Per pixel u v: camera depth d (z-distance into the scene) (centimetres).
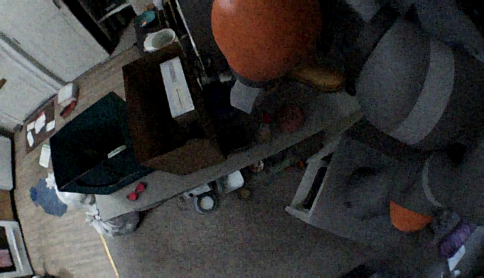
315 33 20.1
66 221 162.1
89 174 53.4
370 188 66.8
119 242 155.1
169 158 53.4
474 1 200.2
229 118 83.3
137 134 54.7
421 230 134.5
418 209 36.4
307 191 139.5
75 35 165.8
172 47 60.3
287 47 18.9
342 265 136.9
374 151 88.3
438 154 30.2
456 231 112.9
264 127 74.7
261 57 21.0
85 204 152.4
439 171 27.0
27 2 98.4
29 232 156.9
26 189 175.5
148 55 58.9
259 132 76.1
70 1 181.2
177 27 118.5
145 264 148.2
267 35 18.1
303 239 148.2
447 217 120.5
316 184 130.9
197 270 145.6
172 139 84.3
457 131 13.9
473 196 14.2
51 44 154.0
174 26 118.2
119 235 157.2
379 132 168.6
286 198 159.7
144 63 61.3
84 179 54.3
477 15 200.2
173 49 61.3
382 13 16.3
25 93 173.4
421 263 122.7
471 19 213.6
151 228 158.6
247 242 151.2
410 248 131.0
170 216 161.3
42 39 141.4
